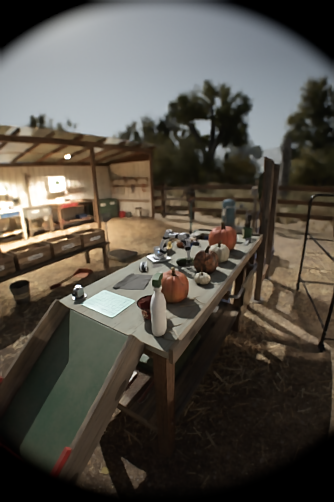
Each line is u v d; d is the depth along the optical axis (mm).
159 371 912
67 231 6839
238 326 2120
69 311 1107
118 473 1008
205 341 1669
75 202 7298
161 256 1706
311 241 4938
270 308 2487
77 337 989
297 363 1689
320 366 1625
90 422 652
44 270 3824
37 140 4408
